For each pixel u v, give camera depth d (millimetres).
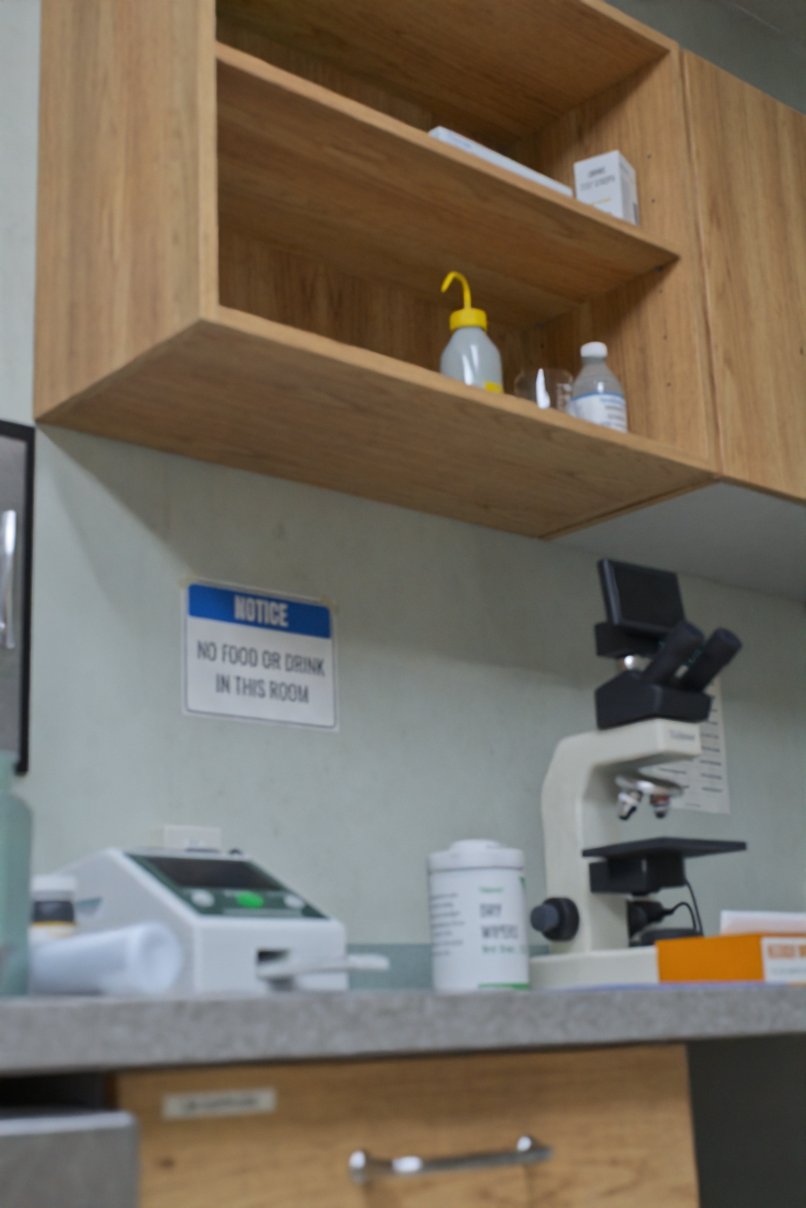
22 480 1614
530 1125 1212
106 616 1752
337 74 2148
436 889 1732
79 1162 926
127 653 1759
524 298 2169
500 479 1986
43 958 1188
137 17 1688
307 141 1769
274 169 1823
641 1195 1273
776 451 2093
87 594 1742
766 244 2186
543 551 2241
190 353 1588
